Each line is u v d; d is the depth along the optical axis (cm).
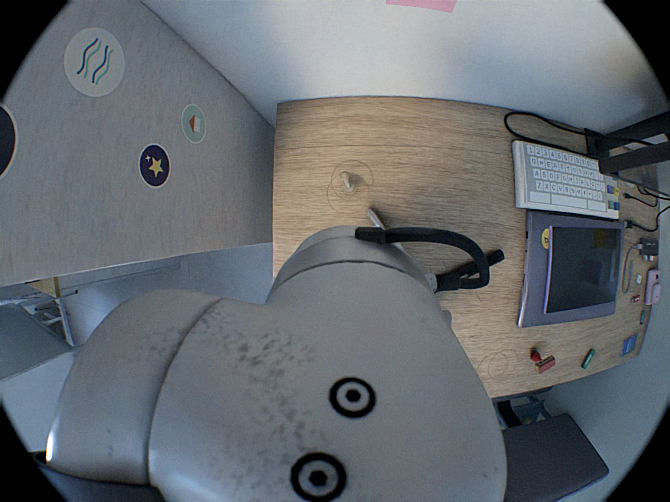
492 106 36.2
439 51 24.8
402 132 39.1
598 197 31.5
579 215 33.8
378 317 5.7
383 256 8.7
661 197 26.1
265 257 122.2
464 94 34.9
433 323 6.1
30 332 62.2
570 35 13.0
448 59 26.2
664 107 11.5
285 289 7.9
